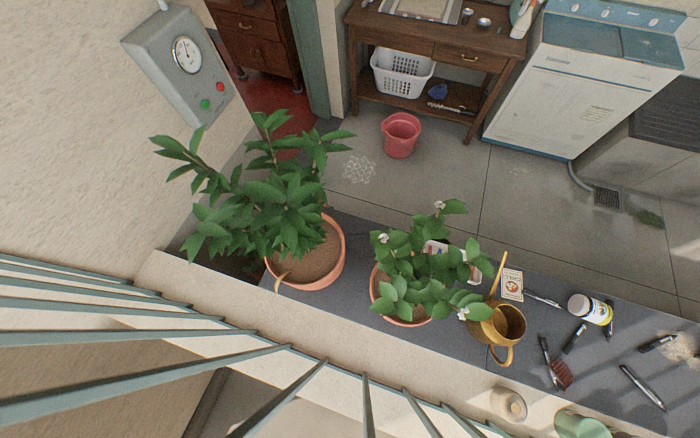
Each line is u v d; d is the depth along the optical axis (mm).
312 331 738
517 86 1695
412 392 678
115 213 688
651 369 709
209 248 329
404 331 741
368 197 1964
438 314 413
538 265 1753
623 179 1965
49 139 522
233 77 2525
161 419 1133
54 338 245
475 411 662
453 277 479
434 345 727
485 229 1863
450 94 2149
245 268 1150
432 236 435
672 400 679
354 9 1636
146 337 351
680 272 1747
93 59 550
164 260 820
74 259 628
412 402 538
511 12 1600
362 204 1937
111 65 583
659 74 1396
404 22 1582
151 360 971
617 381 695
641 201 1983
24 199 514
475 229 1862
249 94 2426
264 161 426
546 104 1734
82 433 789
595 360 716
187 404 1294
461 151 2169
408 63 2258
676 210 1954
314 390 677
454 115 2046
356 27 1647
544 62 1523
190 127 828
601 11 1512
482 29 1562
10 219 503
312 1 1478
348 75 2098
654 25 1487
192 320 745
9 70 448
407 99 2116
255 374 690
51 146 528
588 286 1697
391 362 707
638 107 1648
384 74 1960
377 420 651
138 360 912
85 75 545
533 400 674
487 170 2089
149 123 702
